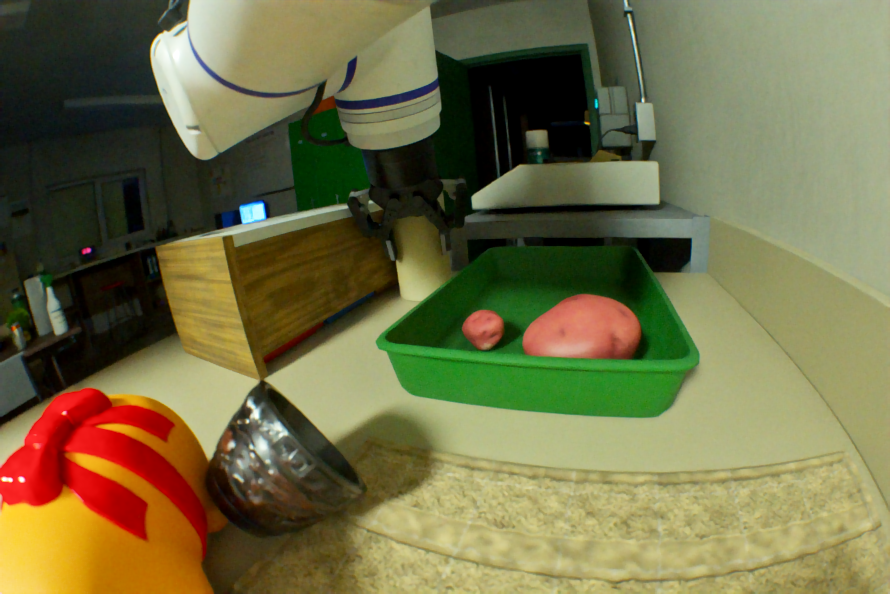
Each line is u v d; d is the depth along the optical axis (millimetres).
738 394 186
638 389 182
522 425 209
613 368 177
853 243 132
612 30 1221
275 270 306
